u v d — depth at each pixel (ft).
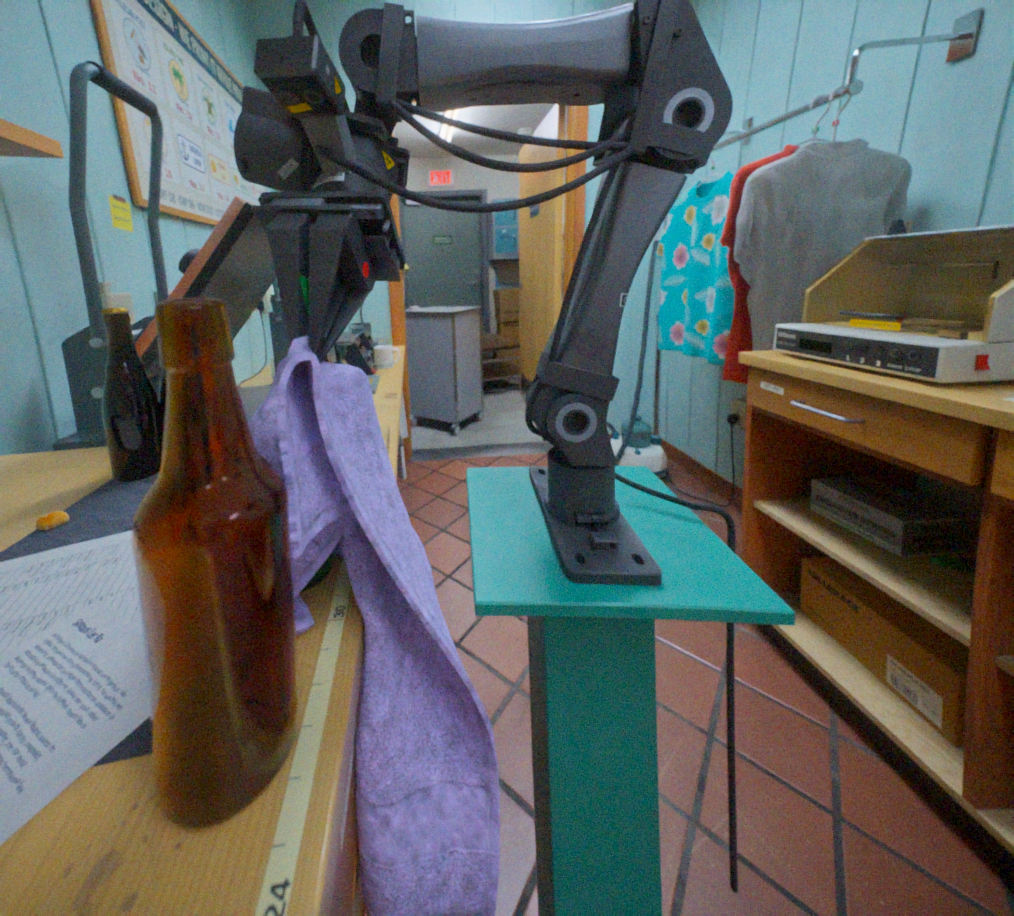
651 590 1.155
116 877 0.735
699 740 3.640
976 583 2.830
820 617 4.223
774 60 5.937
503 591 1.157
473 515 1.504
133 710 0.972
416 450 9.130
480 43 1.159
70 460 2.325
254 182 1.297
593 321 1.282
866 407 3.238
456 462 8.511
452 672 1.247
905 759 3.482
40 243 2.966
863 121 4.897
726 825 3.165
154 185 3.366
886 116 4.695
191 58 5.106
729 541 1.492
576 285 1.343
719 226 5.535
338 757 0.855
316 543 1.072
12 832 0.803
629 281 1.265
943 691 3.347
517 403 12.103
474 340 10.315
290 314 1.017
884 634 3.684
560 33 1.156
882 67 4.739
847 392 3.353
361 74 1.179
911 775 3.460
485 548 1.329
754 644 4.469
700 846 3.063
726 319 5.473
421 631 1.283
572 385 1.307
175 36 4.806
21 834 0.801
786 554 4.563
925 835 3.178
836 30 5.185
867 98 4.864
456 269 18.363
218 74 5.796
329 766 0.841
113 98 3.755
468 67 1.168
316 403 0.877
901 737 3.371
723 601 1.122
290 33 7.380
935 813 3.290
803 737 3.690
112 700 0.998
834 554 3.710
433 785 1.234
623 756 1.424
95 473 2.146
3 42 2.882
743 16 6.437
